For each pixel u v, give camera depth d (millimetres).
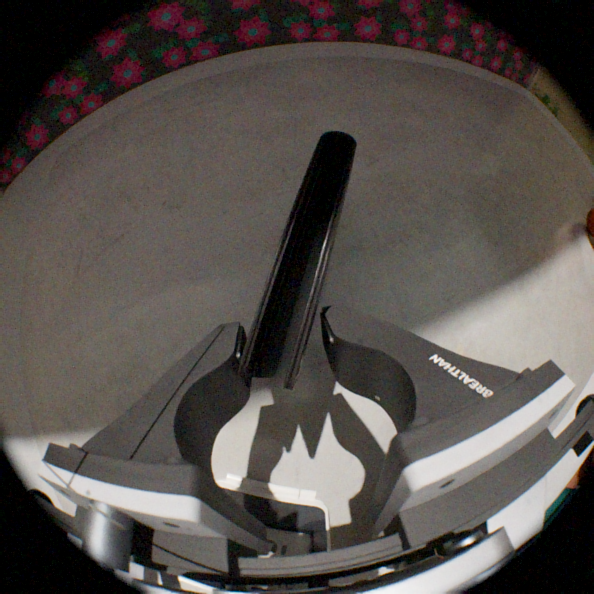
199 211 181
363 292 163
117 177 197
